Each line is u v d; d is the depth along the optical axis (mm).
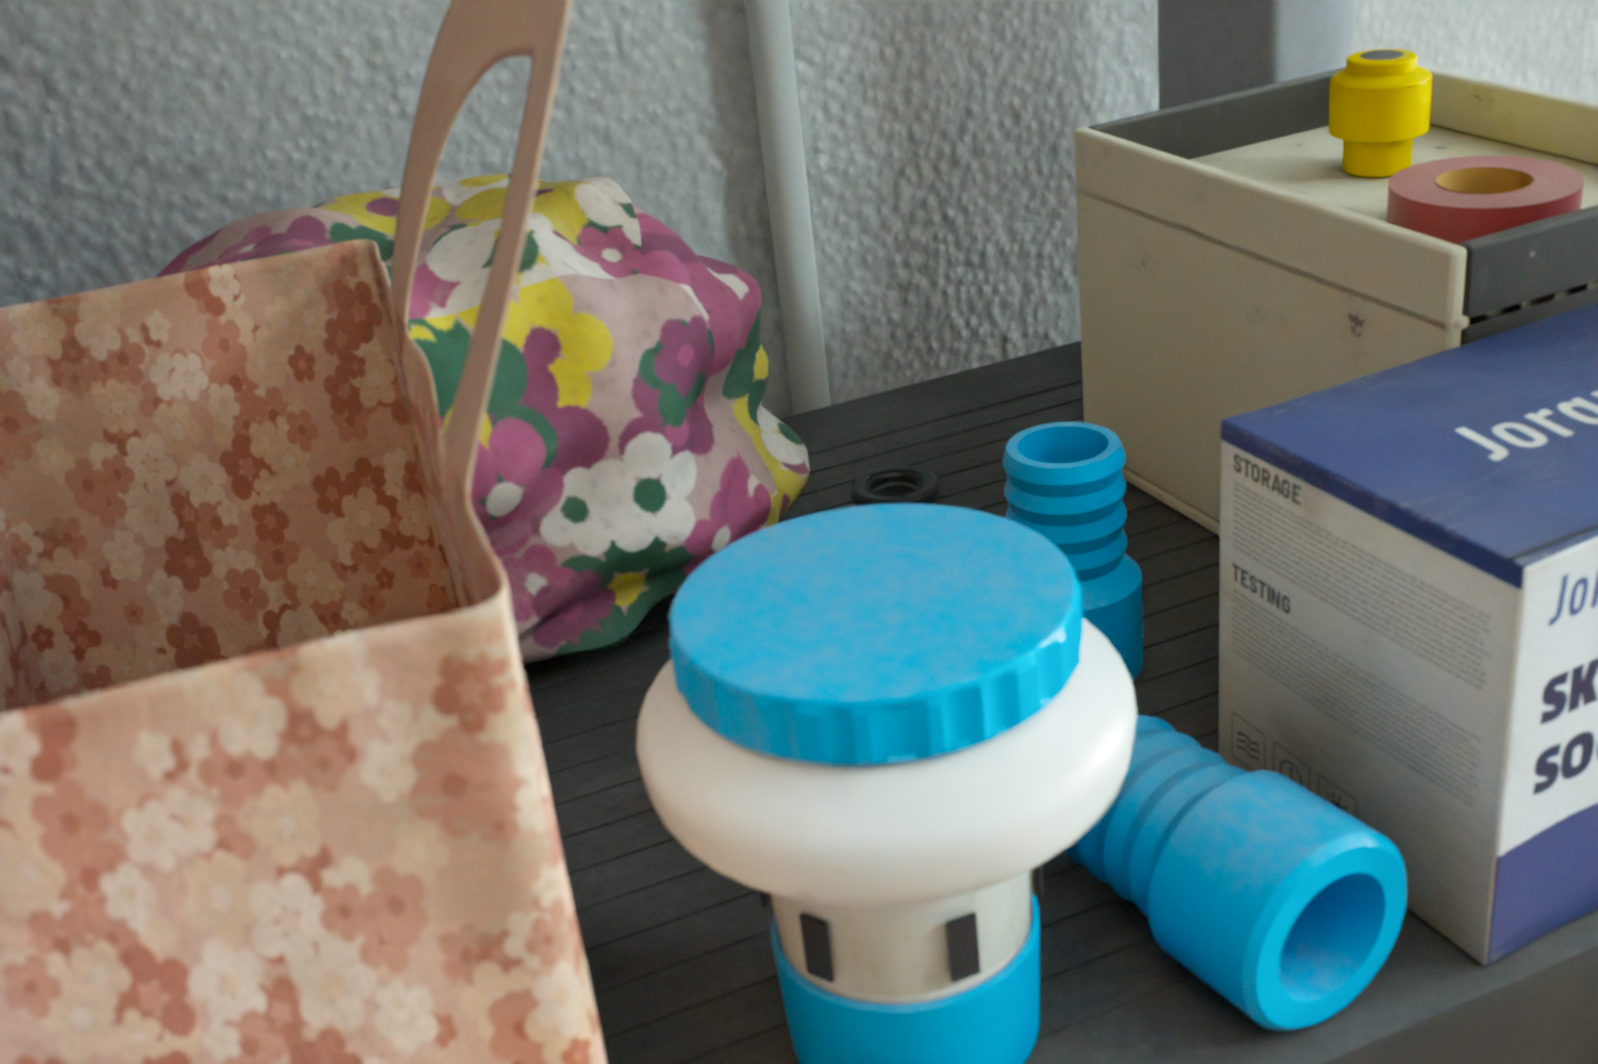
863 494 585
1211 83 656
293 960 263
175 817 248
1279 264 494
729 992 394
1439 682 361
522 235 272
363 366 435
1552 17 814
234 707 243
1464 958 380
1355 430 392
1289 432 395
